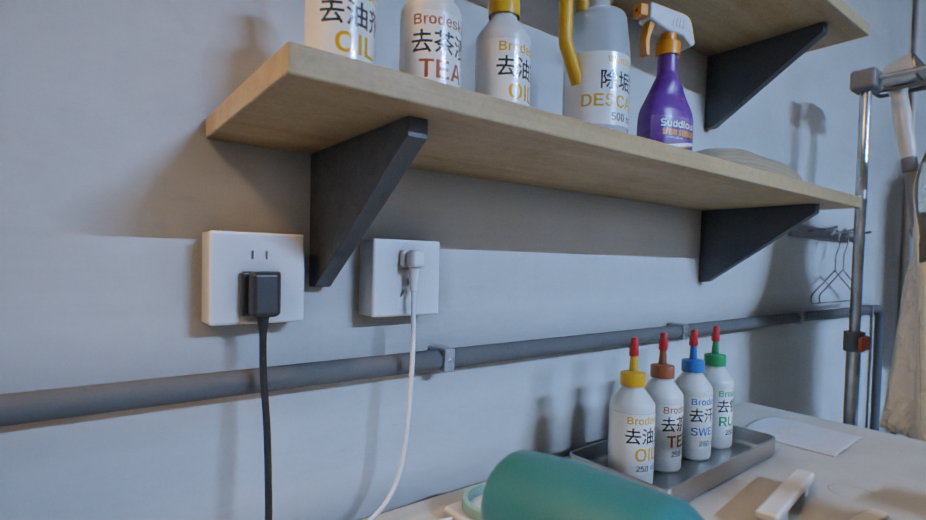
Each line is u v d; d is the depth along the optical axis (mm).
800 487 639
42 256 423
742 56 968
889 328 1815
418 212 637
